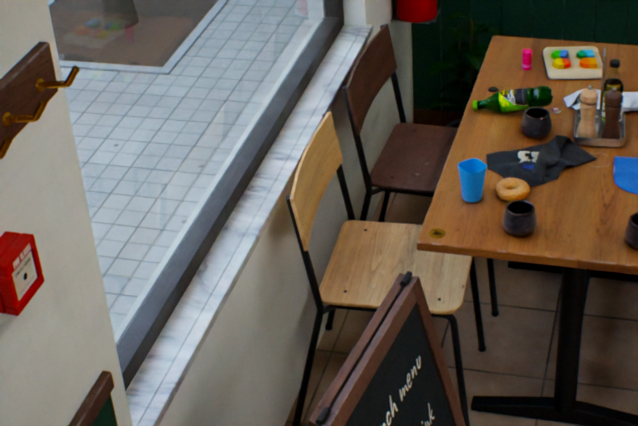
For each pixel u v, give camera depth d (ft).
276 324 10.873
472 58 13.995
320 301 10.536
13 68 5.888
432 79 15.674
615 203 9.915
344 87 11.621
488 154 10.596
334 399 7.604
